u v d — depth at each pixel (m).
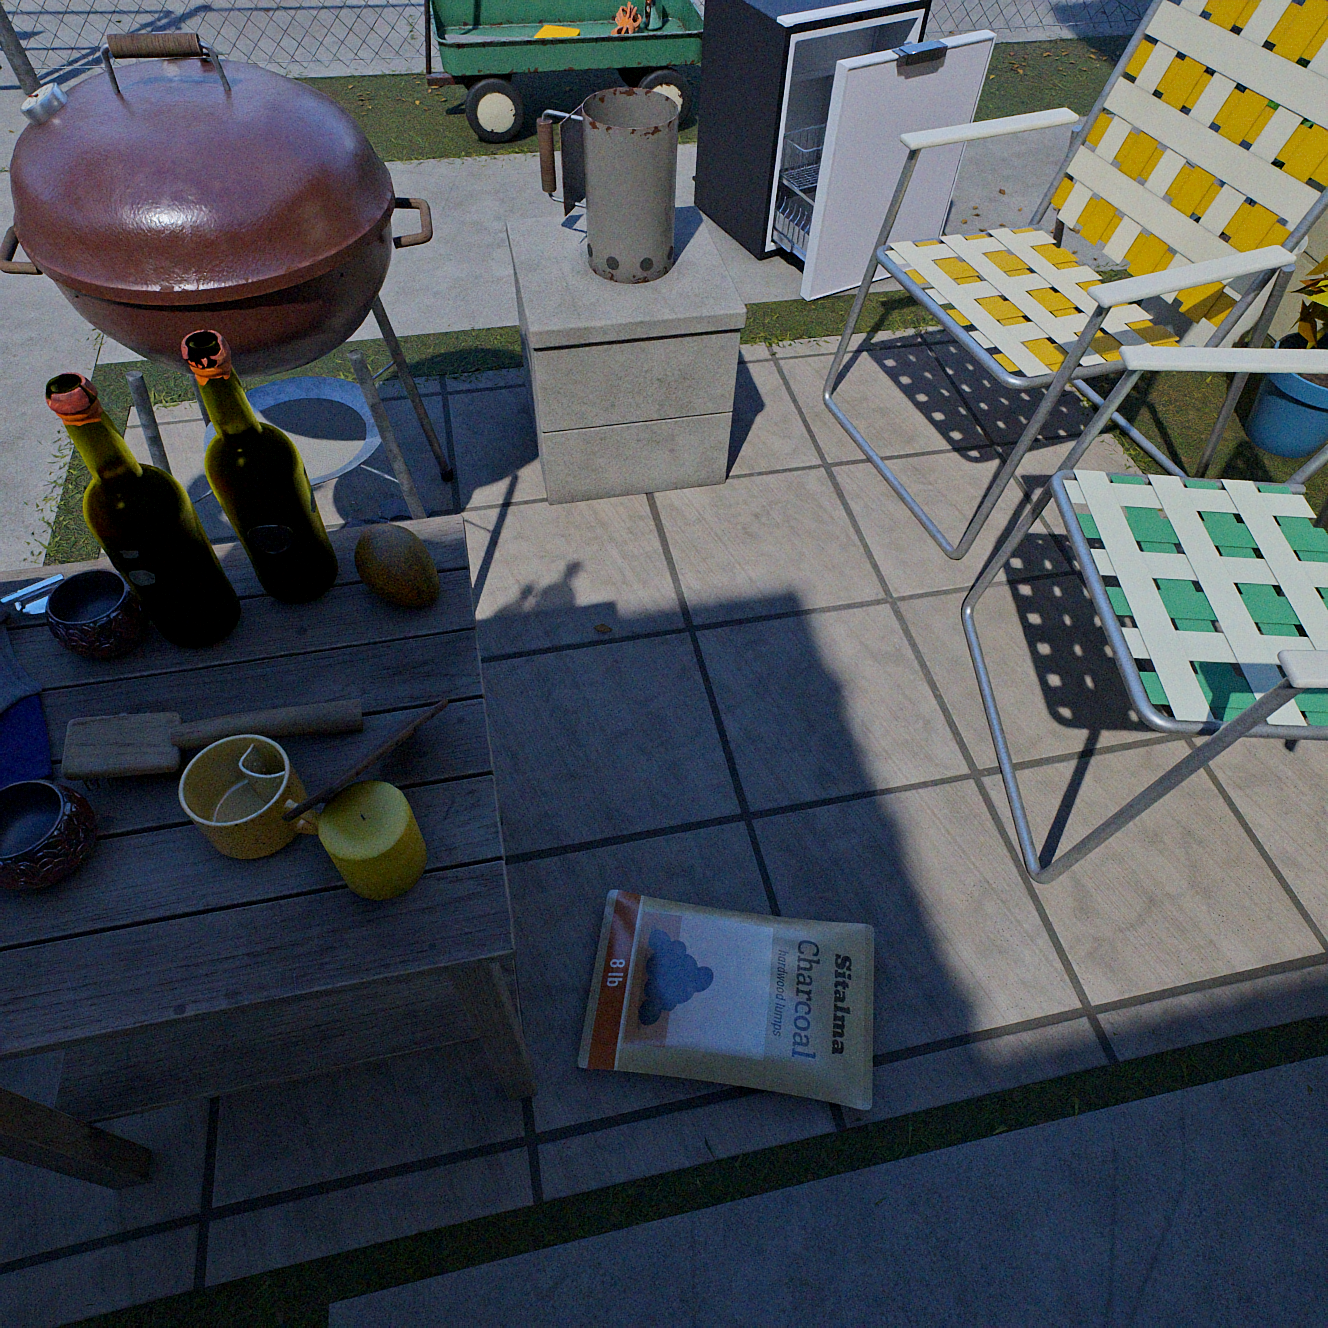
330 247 1.168
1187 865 1.485
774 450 2.080
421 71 3.293
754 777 1.559
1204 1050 1.309
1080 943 1.399
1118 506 1.404
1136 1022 1.330
